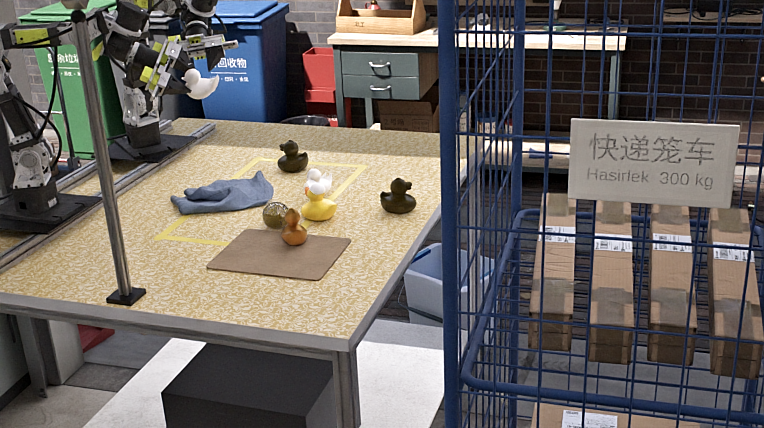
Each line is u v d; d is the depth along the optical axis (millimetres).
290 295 1867
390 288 1933
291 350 1765
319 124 5113
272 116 5141
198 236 2161
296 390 2260
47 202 2230
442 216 1368
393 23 4680
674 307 1542
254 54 4893
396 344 2973
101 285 1946
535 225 4345
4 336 3087
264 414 2196
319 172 2339
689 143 1217
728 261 1690
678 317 1511
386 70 4689
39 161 2176
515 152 2113
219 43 2246
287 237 2061
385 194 2230
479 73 5163
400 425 2571
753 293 1574
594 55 4371
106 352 3439
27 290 1939
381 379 2789
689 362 1505
